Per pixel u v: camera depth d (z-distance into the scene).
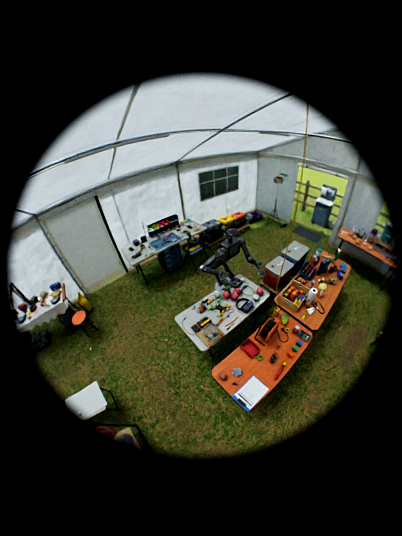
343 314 2.593
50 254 2.575
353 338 2.203
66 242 2.710
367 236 3.171
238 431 1.565
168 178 3.438
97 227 3.010
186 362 2.378
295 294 2.160
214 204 4.661
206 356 2.431
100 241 3.190
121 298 3.430
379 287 2.858
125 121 1.106
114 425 1.239
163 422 1.707
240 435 1.515
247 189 5.178
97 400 1.557
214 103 1.259
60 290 2.686
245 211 5.678
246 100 1.297
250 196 5.447
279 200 4.971
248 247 4.377
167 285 3.620
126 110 0.943
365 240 3.069
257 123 2.096
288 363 1.561
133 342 2.664
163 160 2.988
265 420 1.623
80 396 1.565
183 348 2.557
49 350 2.451
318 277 2.423
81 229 2.808
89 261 3.219
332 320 2.546
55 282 2.864
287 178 4.332
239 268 3.823
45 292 2.562
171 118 1.369
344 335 2.290
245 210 5.651
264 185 5.123
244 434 1.525
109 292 3.582
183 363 2.368
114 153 1.692
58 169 1.323
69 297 3.226
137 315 3.088
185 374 2.235
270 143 3.801
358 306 2.628
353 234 3.244
